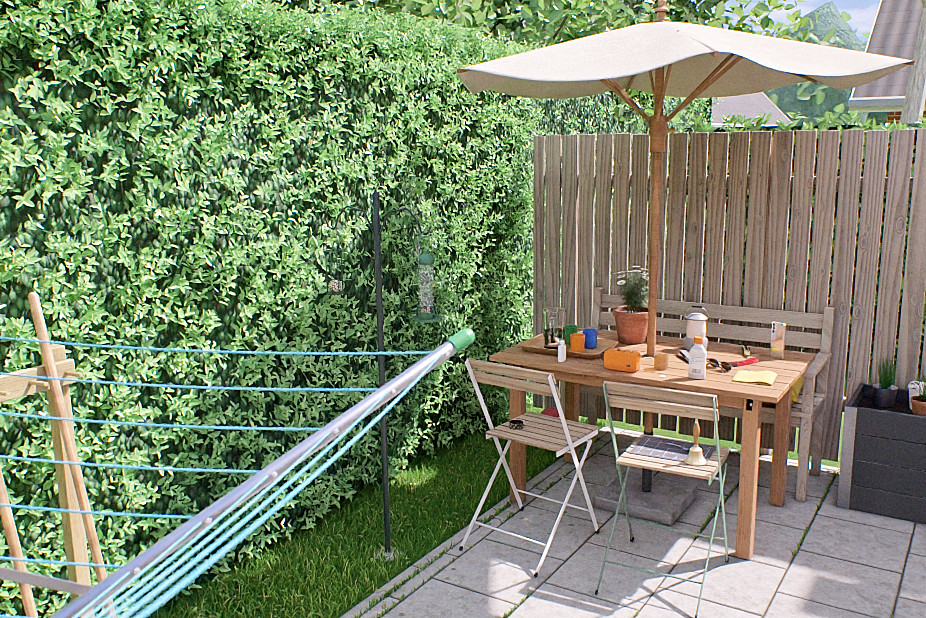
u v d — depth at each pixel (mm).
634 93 6511
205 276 3215
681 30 3214
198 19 2919
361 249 3907
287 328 3567
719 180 4458
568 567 3446
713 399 2946
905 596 3195
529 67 3190
